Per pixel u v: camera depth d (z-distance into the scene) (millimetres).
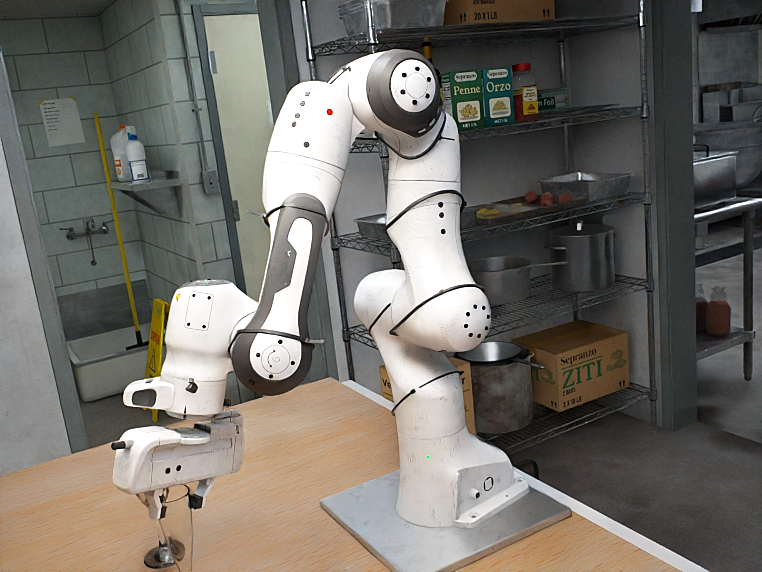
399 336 1146
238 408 1799
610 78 3138
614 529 1146
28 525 1356
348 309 2932
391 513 1229
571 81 3327
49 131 4665
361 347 2988
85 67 4717
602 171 3284
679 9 2890
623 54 3056
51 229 4755
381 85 985
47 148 4675
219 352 1008
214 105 3797
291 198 969
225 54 3798
